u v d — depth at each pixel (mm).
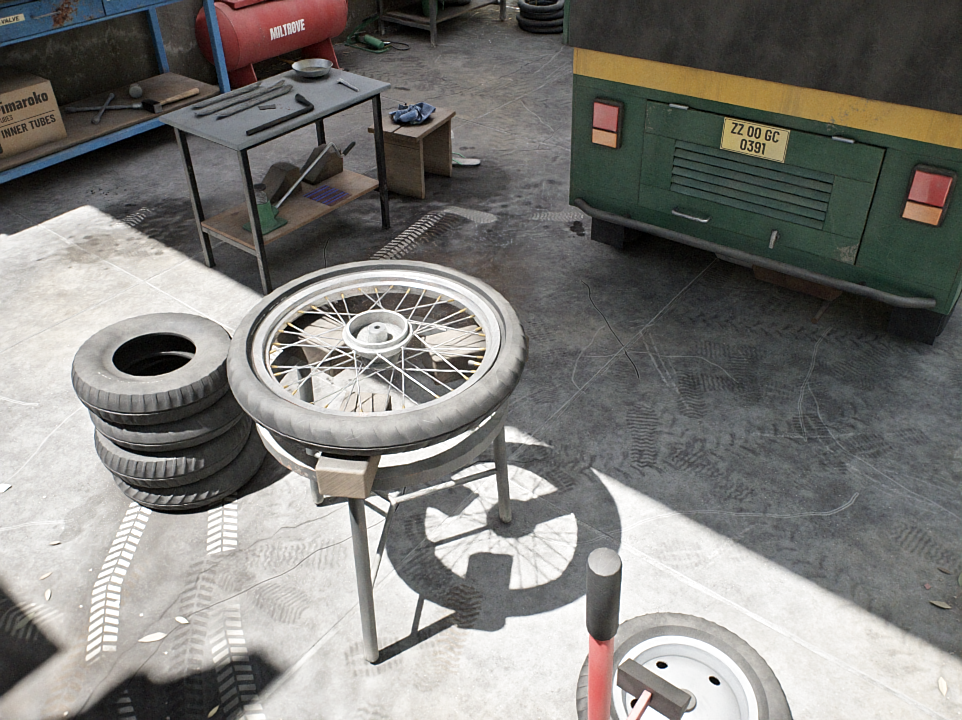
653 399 2500
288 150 4012
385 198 3281
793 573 1979
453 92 4655
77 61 4080
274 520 2119
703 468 2264
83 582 1965
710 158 2541
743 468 2263
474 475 1959
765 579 1965
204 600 1923
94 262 3164
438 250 3227
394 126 3468
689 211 2677
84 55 4097
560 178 3746
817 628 1857
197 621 1877
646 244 3259
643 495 2185
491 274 3082
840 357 2665
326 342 1696
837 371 2606
